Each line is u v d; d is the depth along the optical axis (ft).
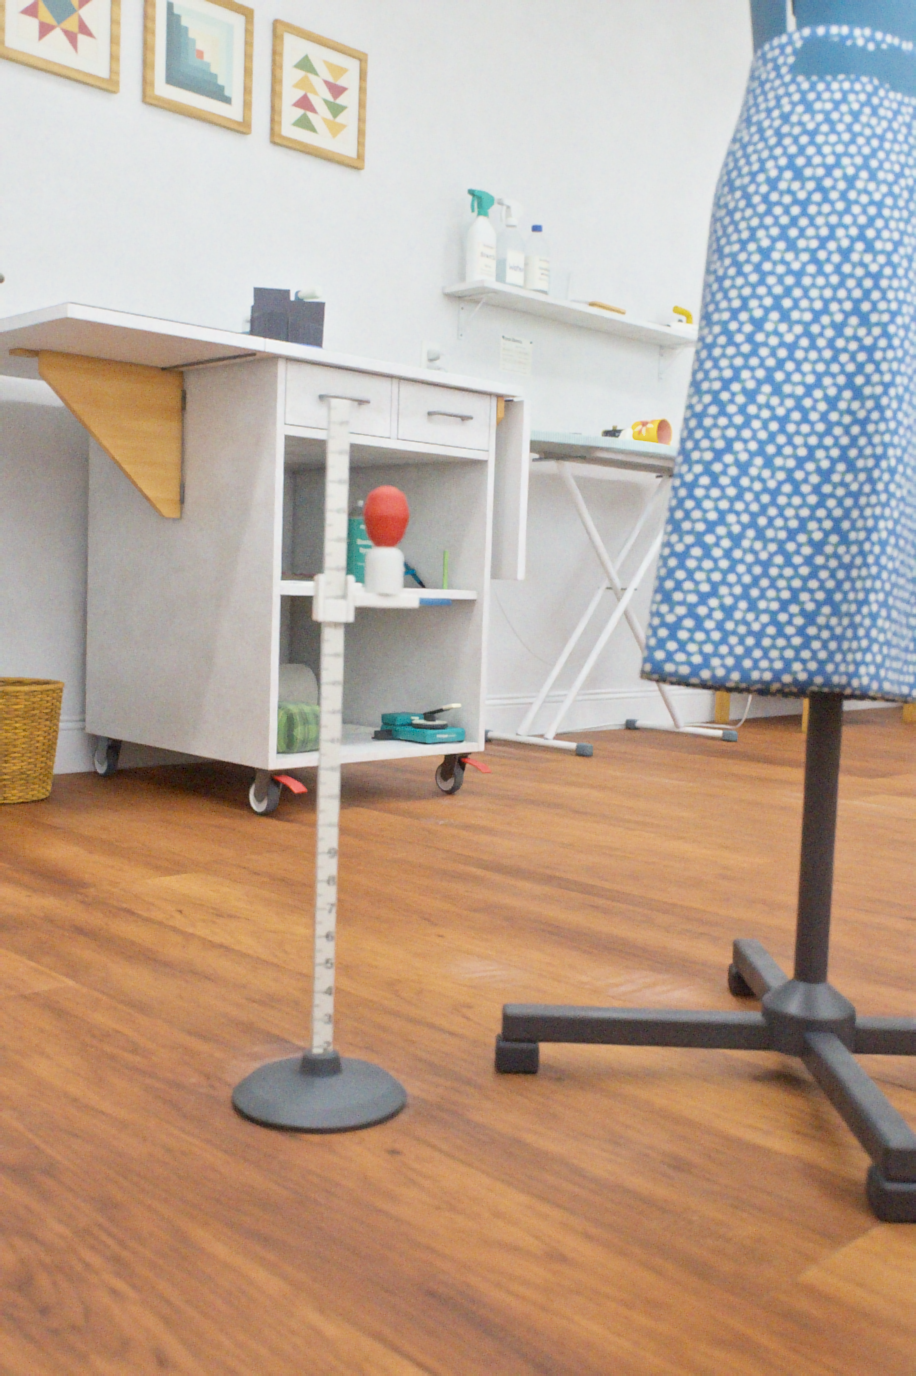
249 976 5.266
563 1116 3.983
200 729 9.099
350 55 11.673
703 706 16.169
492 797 9.896
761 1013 4.364
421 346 12.597
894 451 3.646
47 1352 2.692
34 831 8.018
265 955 5.565
